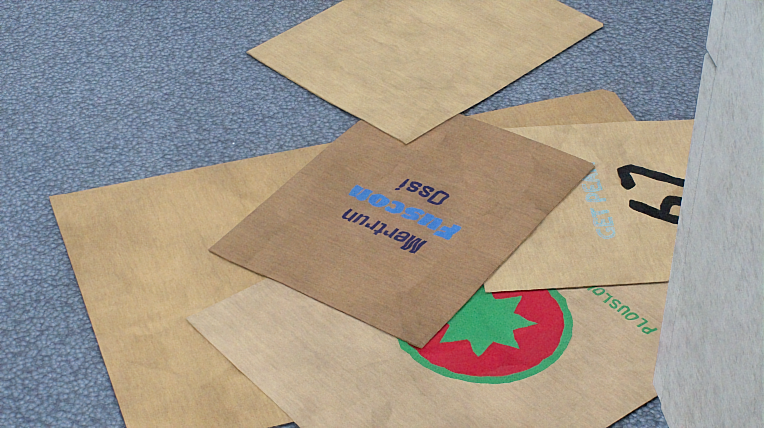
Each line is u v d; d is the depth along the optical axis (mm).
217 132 1331
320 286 1194
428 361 1142
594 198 1273
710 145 868
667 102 1373
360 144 1317
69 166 1295
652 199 1273
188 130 1332
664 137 1333
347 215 1254
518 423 1103
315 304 1182
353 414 1105
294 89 1375
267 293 1188
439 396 1119
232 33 1433
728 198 851
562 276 1206
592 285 1200
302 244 1228
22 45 1414
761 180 806
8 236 1233
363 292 1190
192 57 1406
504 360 1144
